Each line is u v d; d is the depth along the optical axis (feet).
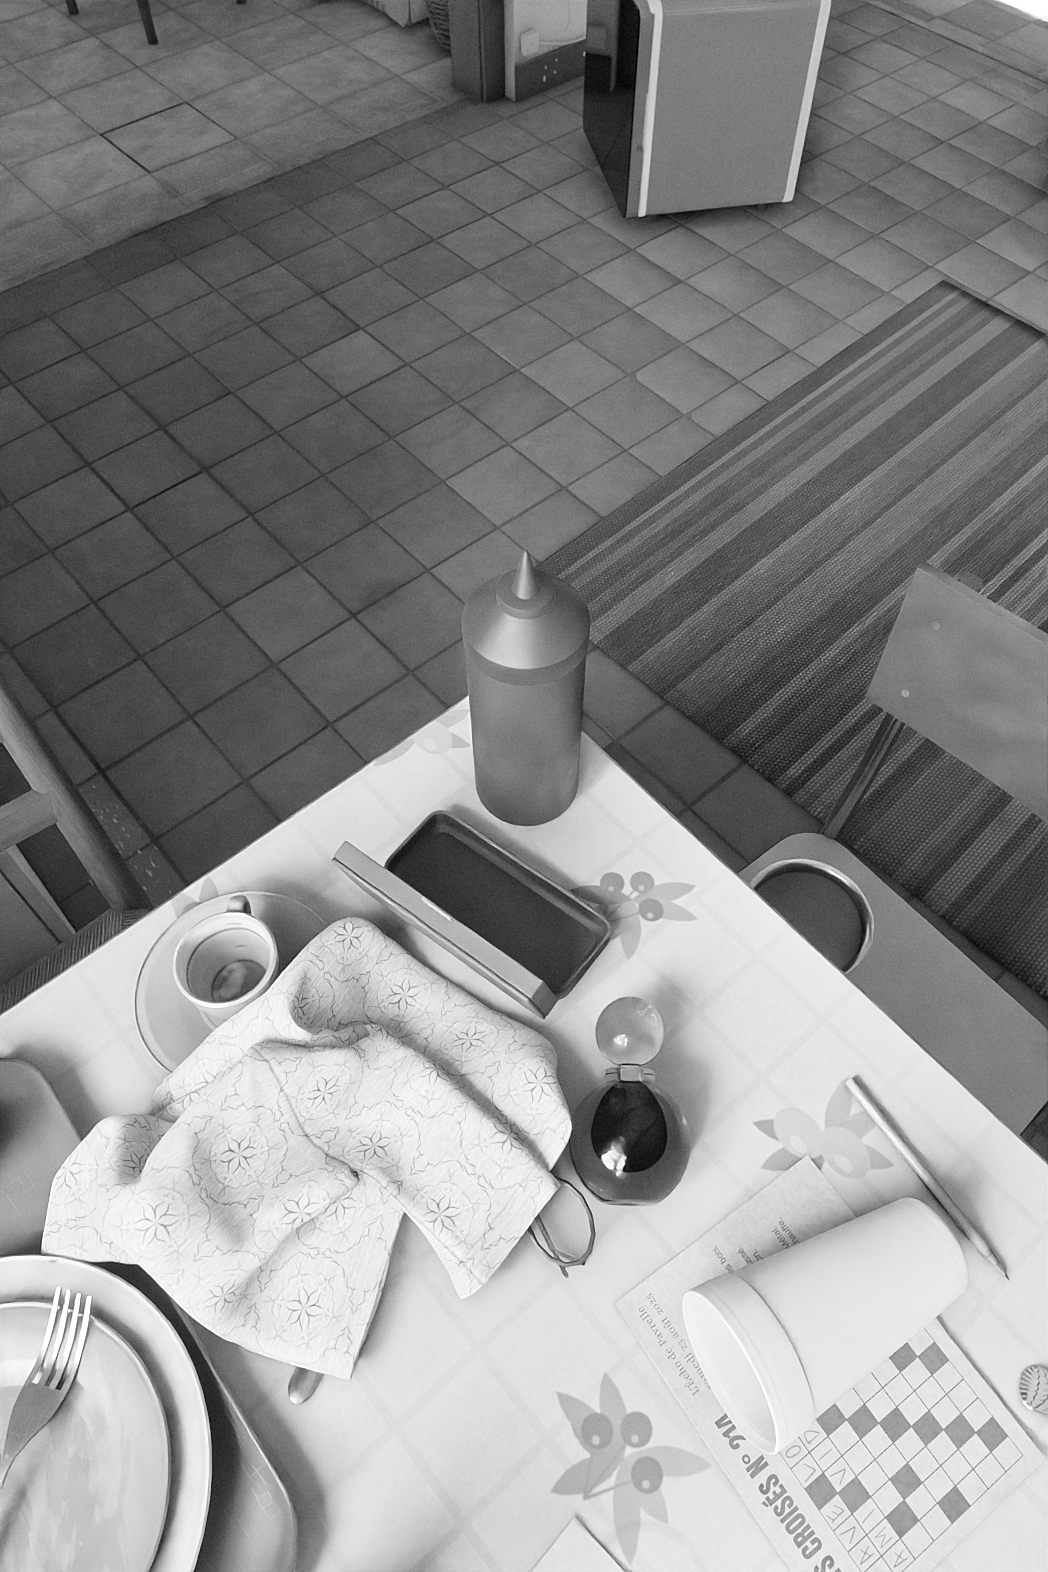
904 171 8.991
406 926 2.511
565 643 2.163
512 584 2.149
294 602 6.319
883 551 6.570
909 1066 2.346
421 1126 2.154
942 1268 1.938
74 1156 2.112
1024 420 7.253
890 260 8.279
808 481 6.891
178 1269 1.938
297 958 2.262
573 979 2.383
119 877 3.477
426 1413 1.982
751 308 7.914
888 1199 2.196
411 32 10.243
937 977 3.497
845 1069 2.341
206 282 8.026
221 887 2.558
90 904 5.259
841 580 6.437
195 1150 2.012
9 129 9.211
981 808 5.593
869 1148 2.251
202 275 8.062
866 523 6.696
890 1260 1.920
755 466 6.961
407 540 6.597
